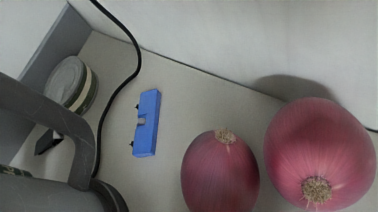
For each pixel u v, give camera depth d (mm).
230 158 194
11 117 434
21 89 212
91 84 410
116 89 389
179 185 282
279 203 229
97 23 463
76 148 274
